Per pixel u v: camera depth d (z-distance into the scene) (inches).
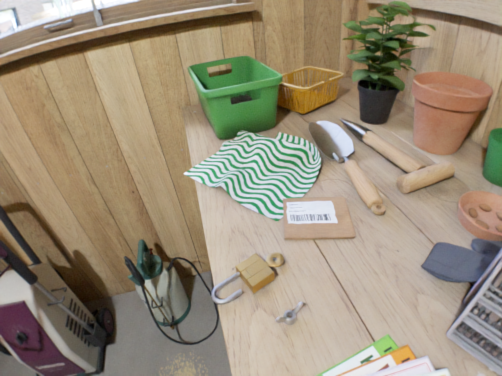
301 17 32.79
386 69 23.15
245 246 15.87
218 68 34.00
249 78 32.50
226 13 28.88
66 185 37.52
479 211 15.74
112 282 51.15
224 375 40.57
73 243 43.58
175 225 46.96
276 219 17.29
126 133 35.69
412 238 15.07
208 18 30.29
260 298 13.23
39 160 34.39
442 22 22.25
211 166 22.92
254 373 10.59
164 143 37.91
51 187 37.04
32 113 30.88
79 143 34.70
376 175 19.90
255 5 30.77
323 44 35.46
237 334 11.94
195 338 45.64
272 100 25.16
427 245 14.56
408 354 10.20
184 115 32.53
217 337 45.49
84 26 29.04
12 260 27.19
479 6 17.25
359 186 17.53
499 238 13.58
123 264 49.15
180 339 45.68
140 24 27.34
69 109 31.95
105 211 41.72
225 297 13.44
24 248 32.94
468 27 19.93
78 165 36.36
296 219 16.96
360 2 32.21
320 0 32.07
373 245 15.01
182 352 43.89
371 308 12.21
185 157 39.99
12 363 42.40
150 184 41.08
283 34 33.51
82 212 40.73
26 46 27.48
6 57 25.11
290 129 26.97
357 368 10.11
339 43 35.88
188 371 41.41
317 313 12.34
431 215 16.25
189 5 30.80
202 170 22.54
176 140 38.11
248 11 29.34
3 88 28.31
